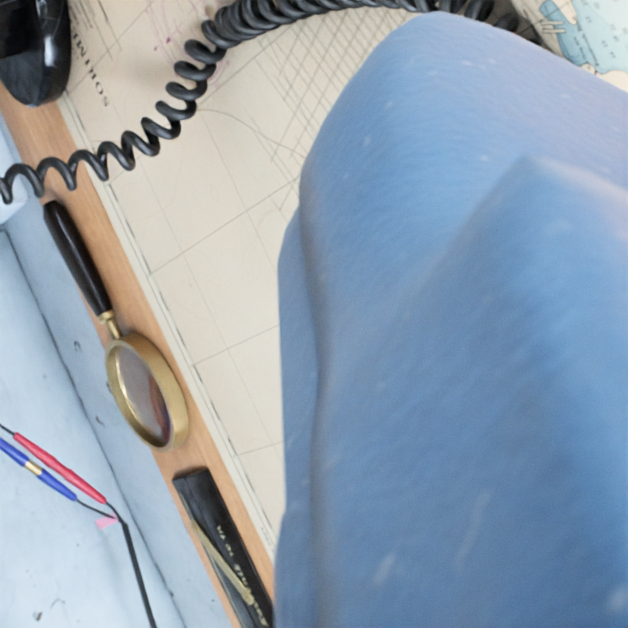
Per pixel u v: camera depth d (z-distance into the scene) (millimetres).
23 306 1072
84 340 1026
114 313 956
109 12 801
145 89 801
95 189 916
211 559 973
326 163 51
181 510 999
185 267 843
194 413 920
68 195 954
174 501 1003
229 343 835
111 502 1076
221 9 689
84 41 840
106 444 1068
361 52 628
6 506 1036
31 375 1065
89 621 1049
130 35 792
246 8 648
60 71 862
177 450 964
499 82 51
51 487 988
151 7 761
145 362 920
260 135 722
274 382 808
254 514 896
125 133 734
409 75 50
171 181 817
